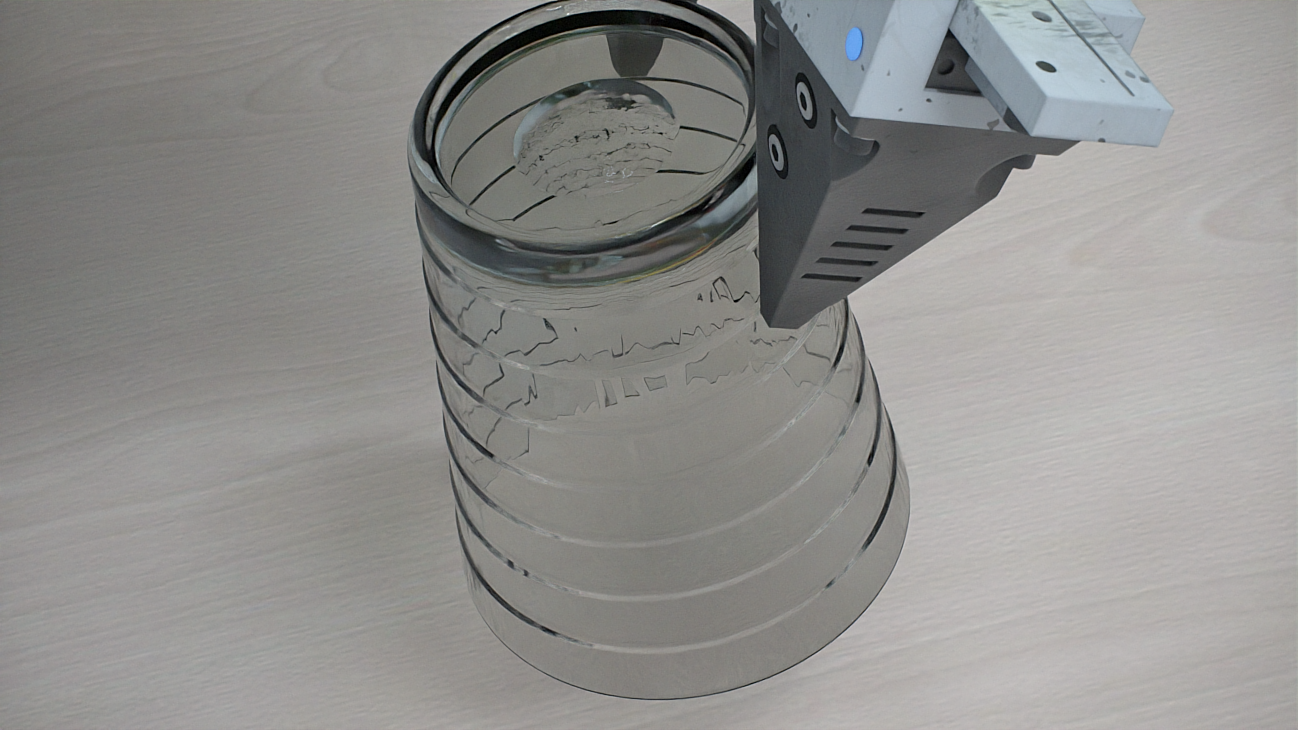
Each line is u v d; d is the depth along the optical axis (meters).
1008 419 0.668
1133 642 0.631
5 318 0.706
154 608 0.652
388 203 0.720
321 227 0.717
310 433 0.679
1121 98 0.455
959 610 0.638
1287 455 0.657
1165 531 0.647
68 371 0.695
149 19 0.764
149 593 0.655
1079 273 0.693
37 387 0.693
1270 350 0.675
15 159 0.737
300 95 0.744
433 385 0.685
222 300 0.705
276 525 0.664
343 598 0.651
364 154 0.731
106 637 0.649
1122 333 0.681
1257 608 0.634
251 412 0.684
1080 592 0.639
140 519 0.667
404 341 0.694
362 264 0.709
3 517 0.670
